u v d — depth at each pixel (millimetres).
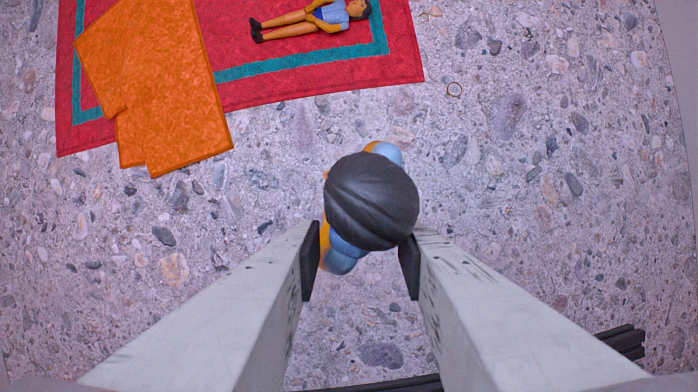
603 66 427
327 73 430
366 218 85
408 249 97
